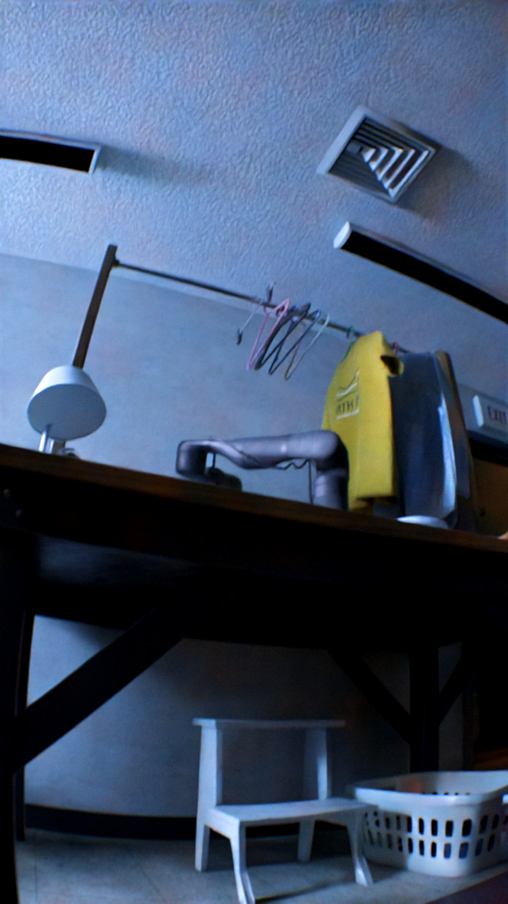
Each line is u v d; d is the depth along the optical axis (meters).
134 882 0.997
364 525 1.039
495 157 1.686
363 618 1.870
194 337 2.457
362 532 1.043
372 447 1.719
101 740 1.589
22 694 1.385
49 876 0.915
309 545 1.037
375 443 1.718
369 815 1.301
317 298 2.574
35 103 1.503
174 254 2.322
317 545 1.044
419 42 1.265
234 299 2.600
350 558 1.061
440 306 2.556
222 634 1.814
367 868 1.056
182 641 1.860
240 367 2.487
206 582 0.966
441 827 1.049
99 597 1.679
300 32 1.289
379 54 1.344
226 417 2.338
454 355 2.910
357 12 1.185
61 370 1.196
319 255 2.311
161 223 2.147
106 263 1.687
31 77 1.384
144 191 1.978
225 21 1.252
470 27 1.152
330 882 1.060
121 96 1.534
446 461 1.760
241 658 1.917
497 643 5.817
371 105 1.562
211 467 1.633
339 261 2.338
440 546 1.126
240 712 1.823
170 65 1.422
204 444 1.542
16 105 1.493
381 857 1.211
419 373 1.930
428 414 1.882
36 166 1.795
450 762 2.040
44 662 1.631
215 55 1.390
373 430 1.741
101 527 0.890
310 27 1.266
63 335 2.185
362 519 1.043
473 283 2.322
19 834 1.169
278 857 1.340
